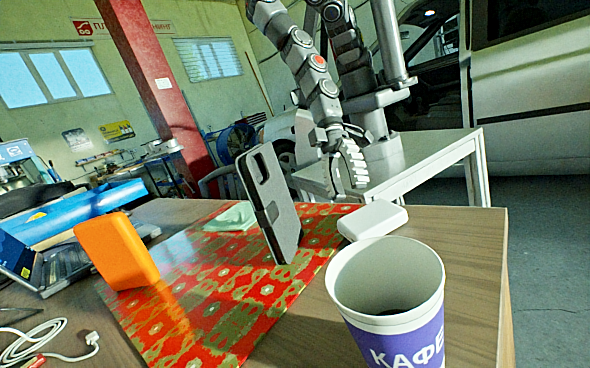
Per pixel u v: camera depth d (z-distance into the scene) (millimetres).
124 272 411
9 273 474
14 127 3751
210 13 6250
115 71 4722
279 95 7303
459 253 276
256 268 368
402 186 583
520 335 846
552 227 1240
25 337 360
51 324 404
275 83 7205
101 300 433
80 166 4289
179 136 1968
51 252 862
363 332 145
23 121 3821
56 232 991
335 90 432
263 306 290
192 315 315
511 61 1278
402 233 342
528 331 850
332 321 246
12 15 3786
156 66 1865
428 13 2078
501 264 246
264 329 259
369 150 707
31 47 3890
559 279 984
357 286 199
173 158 2098
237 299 316
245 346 246
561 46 1157
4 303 561
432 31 2604
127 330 328
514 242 1227
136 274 409
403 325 132
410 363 146
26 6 3898
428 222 347
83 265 569
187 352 262
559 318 857
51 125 4047
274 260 347
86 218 1060
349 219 368
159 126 2015
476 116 1434
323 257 342
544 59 1200
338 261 190
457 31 3634
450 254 279
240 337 259
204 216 697
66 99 4238
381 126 716
